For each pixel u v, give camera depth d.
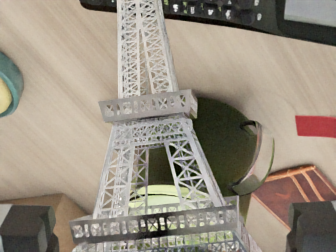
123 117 0.138
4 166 0.611
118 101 0.138
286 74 0.399
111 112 0.138
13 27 0.430
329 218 0.124
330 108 0.414
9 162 0.601
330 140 0.443
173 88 0.141
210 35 0.388
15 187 0.644
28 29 0.428
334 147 0.448
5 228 0.123
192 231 0.126
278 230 0.572
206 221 0.126
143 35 0.144
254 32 0.376
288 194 0.504
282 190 0.502
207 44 0.396
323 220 0.123
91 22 0.406
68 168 0.578
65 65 0.451
